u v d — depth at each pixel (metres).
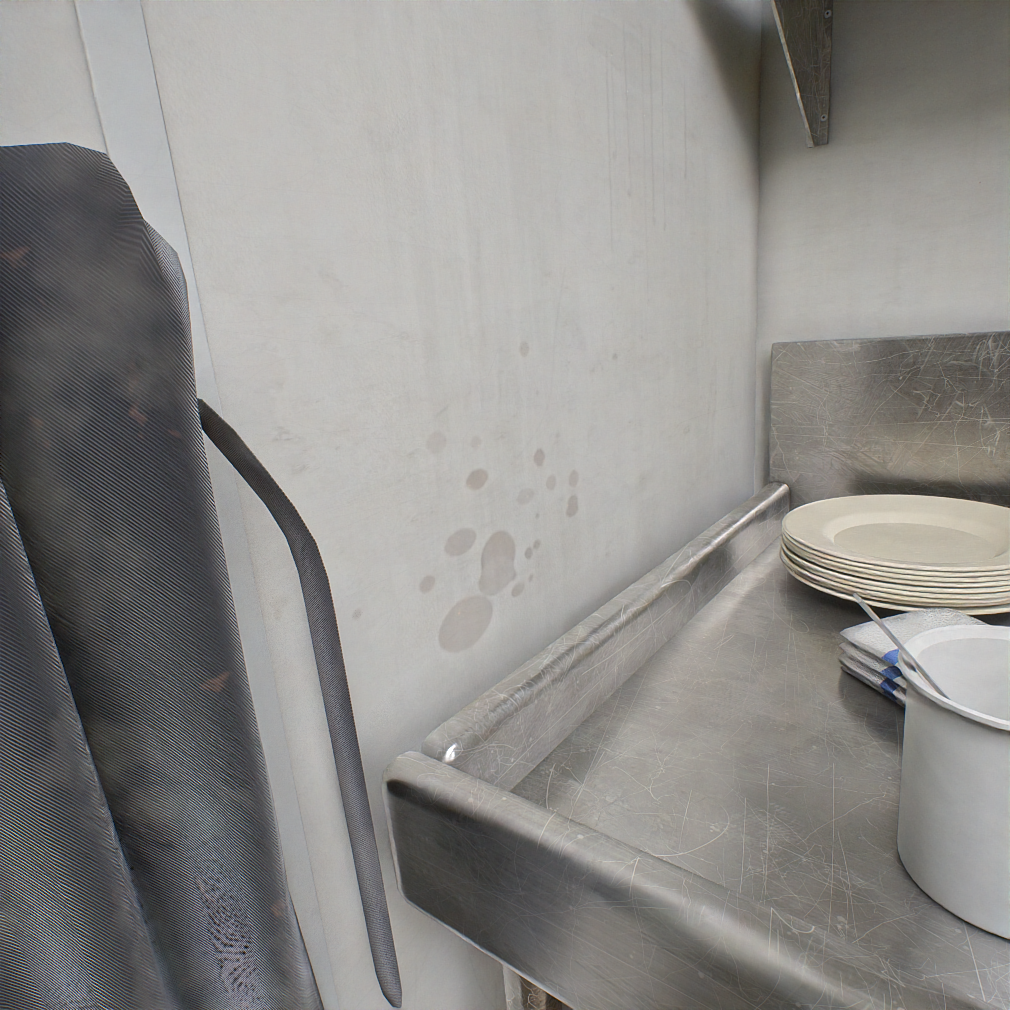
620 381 0.659
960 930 0.335
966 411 0.800
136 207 0.228
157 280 0.238
